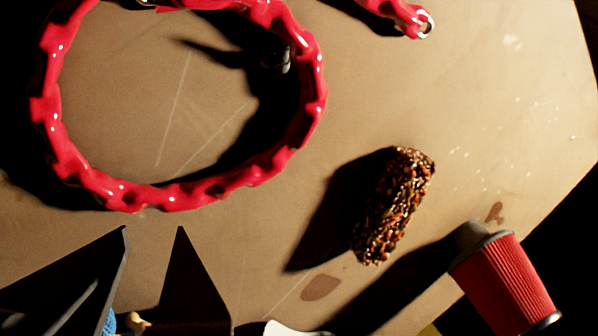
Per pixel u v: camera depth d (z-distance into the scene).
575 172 0.567
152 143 0.373
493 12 0.432
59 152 0.328
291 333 0.490
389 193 0.429
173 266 0.134
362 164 0.441
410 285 0.529
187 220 0.405
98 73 0.344
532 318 0.408
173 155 0.381
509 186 0.525
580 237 2.215
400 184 0.420
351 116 0.419
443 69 0.434
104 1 0.331
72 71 0.339
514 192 0.533
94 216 0.379
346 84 0.407
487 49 0.444
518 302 0.423
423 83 0.432
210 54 0.364
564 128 0.526
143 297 0.420
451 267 0.487
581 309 2.612
